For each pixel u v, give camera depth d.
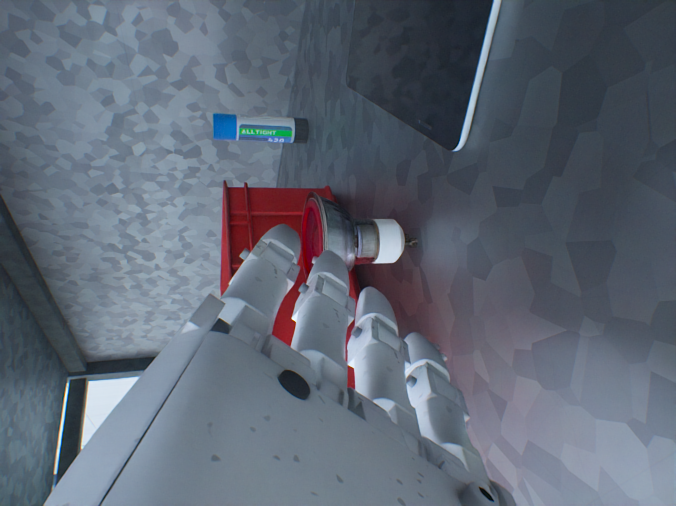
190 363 0.060
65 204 0.609
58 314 0.795
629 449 0.116
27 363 0.734
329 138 0.383
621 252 0.117
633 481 0.115
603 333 0.123
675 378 0.104
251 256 0.116
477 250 0.181
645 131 0.110
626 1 0.113
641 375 0.112
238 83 0.518
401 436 0.081
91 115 0.511
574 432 0.134
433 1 0.198
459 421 0.115
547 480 0.145
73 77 0.471
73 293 0.772
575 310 0.133
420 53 0.212
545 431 0.146
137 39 0.454
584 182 0.129
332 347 0.102
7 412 0.650
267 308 0.097
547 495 0.145
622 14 0.115
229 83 0.515
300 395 0.067
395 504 0.058
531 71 0.148
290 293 0.294
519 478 0.158
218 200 0.663
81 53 0.453
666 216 0.105
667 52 0.104
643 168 0.111
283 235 0.141
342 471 0.057
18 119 0.495
